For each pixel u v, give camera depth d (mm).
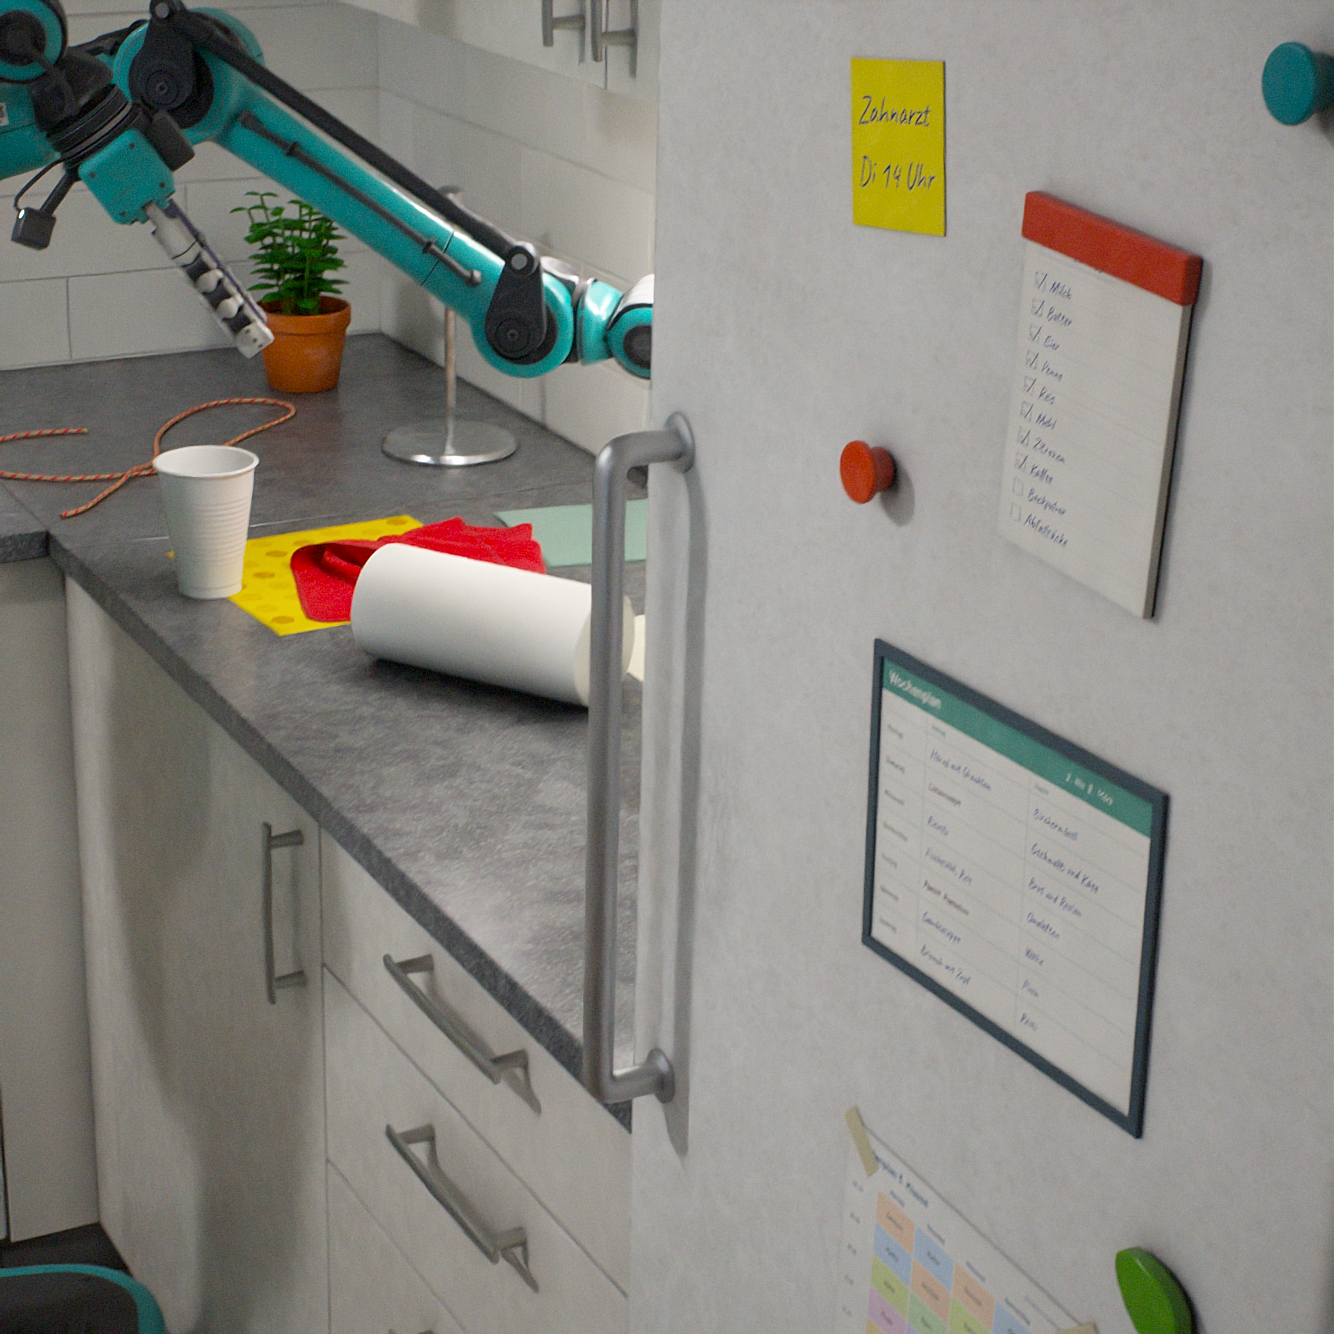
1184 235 1079
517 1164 1956
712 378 1431
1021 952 1253
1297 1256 1110
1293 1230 1110
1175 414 1096
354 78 3391
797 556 1381
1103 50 1106
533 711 2321
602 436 3002
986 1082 1298
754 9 1340
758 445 1399
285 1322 2498
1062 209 1132
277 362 3219
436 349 3365
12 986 2909
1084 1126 1231
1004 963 1266
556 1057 1819
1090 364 1135
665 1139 1616
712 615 1469
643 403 2906
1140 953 1172
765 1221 1519
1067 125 1135
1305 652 1052
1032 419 1176
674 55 1416
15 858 2862
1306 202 1015
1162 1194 1186
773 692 1423
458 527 2738
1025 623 1214
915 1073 1354
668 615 1514
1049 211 1140
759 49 1341
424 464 2974
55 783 2856
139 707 2616
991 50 1173
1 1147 2985
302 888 2278
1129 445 1120
